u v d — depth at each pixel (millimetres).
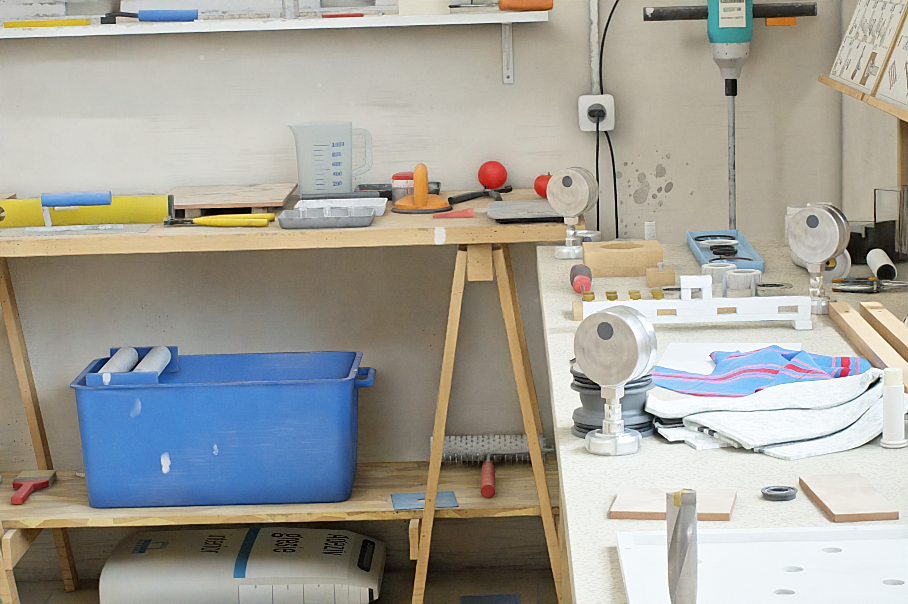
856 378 2408
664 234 4612
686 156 4585
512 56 4559
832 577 1833
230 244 4019
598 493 2149
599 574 1878
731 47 4434
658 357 2827
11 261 4652
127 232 4078
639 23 4546
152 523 4206
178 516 4203
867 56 3429
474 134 4589
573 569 1896
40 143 4612
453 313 4065
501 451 4456
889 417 2292
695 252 3672
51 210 4213
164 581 4369
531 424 4093
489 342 4655
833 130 4570
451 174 4603
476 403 4676
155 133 4604
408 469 4515
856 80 3448
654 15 4452
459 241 4008
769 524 2018
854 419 2343
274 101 4588
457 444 4500
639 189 4598
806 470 2214
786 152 4579
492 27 4554
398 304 4647
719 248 3668
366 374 4412
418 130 4590
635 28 4547
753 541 1946
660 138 4581
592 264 3495
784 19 4452
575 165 4594
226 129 4599
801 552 1909
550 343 2948
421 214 4209
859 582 1817
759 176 4588
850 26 3681
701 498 2086
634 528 2019
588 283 3339
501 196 4459
